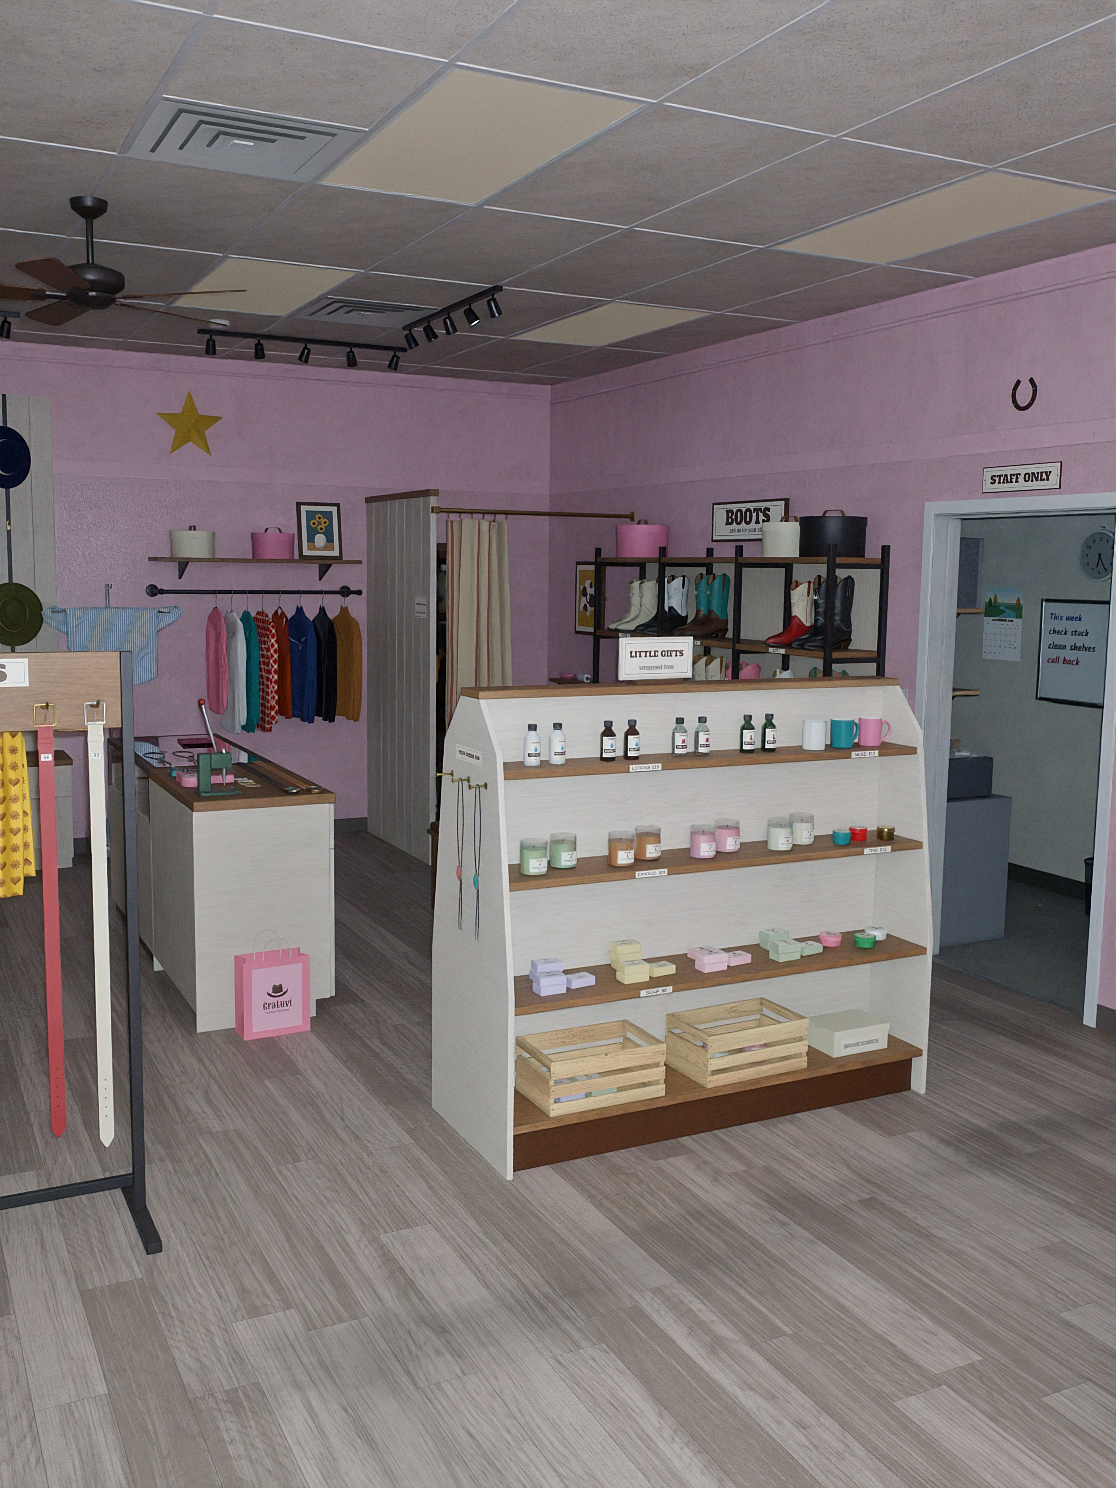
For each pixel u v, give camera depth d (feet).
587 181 14.581
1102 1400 9.690
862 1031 15.116
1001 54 10.862
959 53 10.853
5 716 11.154
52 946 11.359
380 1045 16.667
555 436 30.736
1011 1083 15.711
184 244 17.717
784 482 23.181
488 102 12.130
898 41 10.626
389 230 16.827
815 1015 15.749
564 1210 12.447
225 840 16.900
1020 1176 13.283
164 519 27.369
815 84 11.587
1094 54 10.834
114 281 15.536
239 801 16.888
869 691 15.541
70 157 13.977
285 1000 16.963
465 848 13.601
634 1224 12.199
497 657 26.627
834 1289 11.141
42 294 15.504
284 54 11.075
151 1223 11.890
